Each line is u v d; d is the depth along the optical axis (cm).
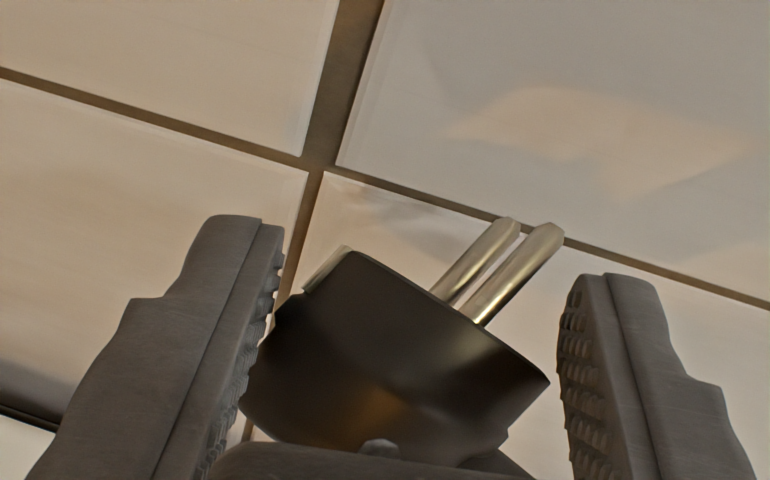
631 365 14.9
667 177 17.7
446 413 15.9
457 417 16.0
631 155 17.5
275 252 16.7
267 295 17.0
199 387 12.8
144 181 22.7
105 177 23.0
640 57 15.4
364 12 16.4
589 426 14.6
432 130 18.4
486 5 15.3
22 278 29.6
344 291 16.5
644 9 14.5
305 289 17.1
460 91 17.2
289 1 16.4
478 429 16.3
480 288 16.8
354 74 17.8
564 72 16.1
